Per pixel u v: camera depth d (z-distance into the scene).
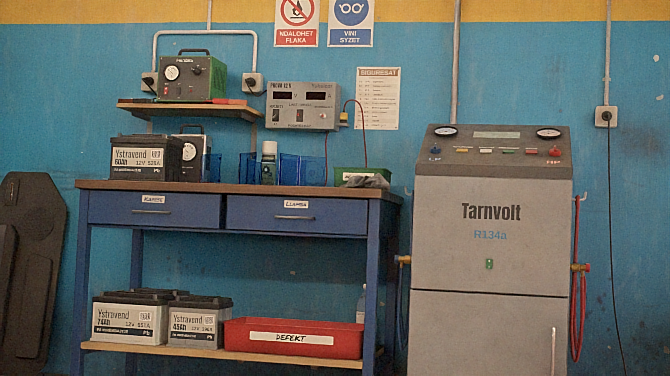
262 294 4.012
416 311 3.224
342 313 3.936
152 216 3.521
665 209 3.693
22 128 4.292
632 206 3.720
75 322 3.569
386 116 3.942
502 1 3.873
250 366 4.005
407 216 3.903
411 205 3.397
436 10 3.928
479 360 3.170
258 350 3.446
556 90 3.807
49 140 4.261
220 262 4.060
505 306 3.163
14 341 4.083
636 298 3.696
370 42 3.975
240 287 4.034
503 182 3.198
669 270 3.677
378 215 3.352
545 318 3.133
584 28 3.798
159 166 3.570
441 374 3.194
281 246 4.007
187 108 3.853
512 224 3.184
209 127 4.106
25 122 4.291
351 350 3.373
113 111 4.204
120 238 4.162
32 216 4.198
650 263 3.693
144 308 3.572
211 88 3.870
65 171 4.236
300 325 3.684
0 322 4.070
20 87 4.307
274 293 4.002
